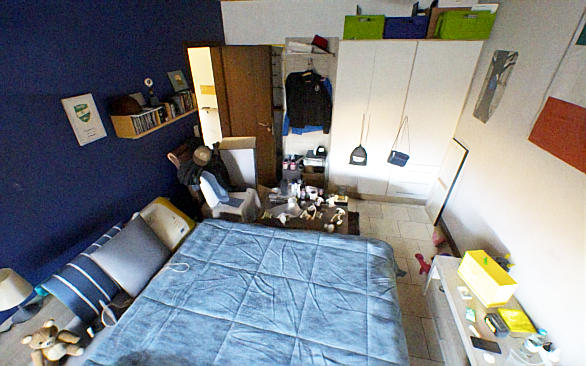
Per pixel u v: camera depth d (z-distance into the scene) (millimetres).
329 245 2146
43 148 1539
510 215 1991
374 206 3634
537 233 1711
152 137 2412
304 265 1955
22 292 1358
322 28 3299
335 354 1404
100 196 1941
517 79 2068
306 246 2136
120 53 1990
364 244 2136
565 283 1473
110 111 1954
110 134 1973
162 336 1496
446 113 2998
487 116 2448
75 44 1659
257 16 3381
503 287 1657
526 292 1755
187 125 2934
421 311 2239
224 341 1471
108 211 2023
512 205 1980
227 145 3304
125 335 1480
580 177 1446
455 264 2096
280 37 3447
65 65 1613
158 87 2425
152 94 2221
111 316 1593
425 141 3200
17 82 1387
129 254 1755
